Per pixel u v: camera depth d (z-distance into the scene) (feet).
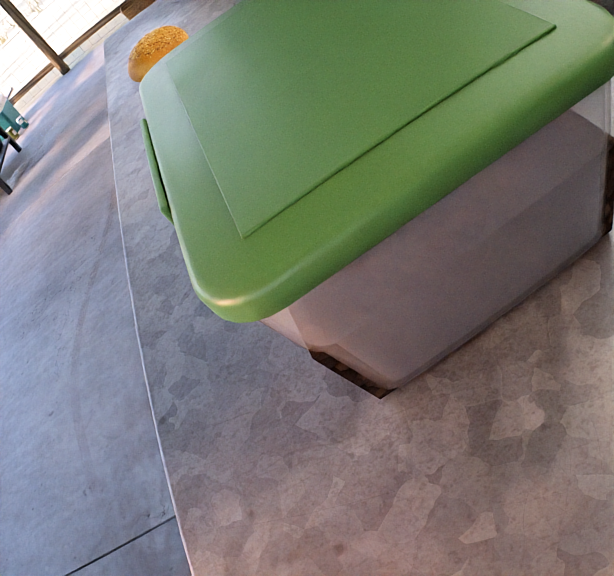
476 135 0.452
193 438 0.845
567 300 0.671
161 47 1.793
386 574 0.587
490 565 0.537
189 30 2.018
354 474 0.684
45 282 7.964
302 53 0.674
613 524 0.493
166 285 1.102
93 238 7.902
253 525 0.708
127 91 1.939
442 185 0.468
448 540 0.578
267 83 0.669
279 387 0.822
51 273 8.018
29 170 11.653
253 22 0.827
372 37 0.616
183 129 0.720
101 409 5.661
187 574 4.038
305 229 0.483
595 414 0.573
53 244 8.564
